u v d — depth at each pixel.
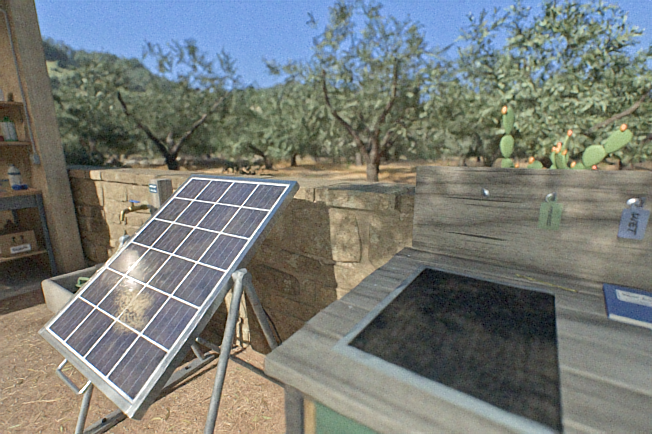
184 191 1.453
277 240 1.566
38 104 2.590
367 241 1.298
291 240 1.531
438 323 0.634
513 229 0.925
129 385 0.819
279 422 1.392
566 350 0.548
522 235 0.915
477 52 7.802
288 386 0.527
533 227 0.896
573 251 0.855
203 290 0.965
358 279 1.337
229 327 0.930
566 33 6.555
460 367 0.501
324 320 0.644
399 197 1.165
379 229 1.236
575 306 0.703
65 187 2.809
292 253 1.525
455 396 0.439
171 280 1.050
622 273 0.807
